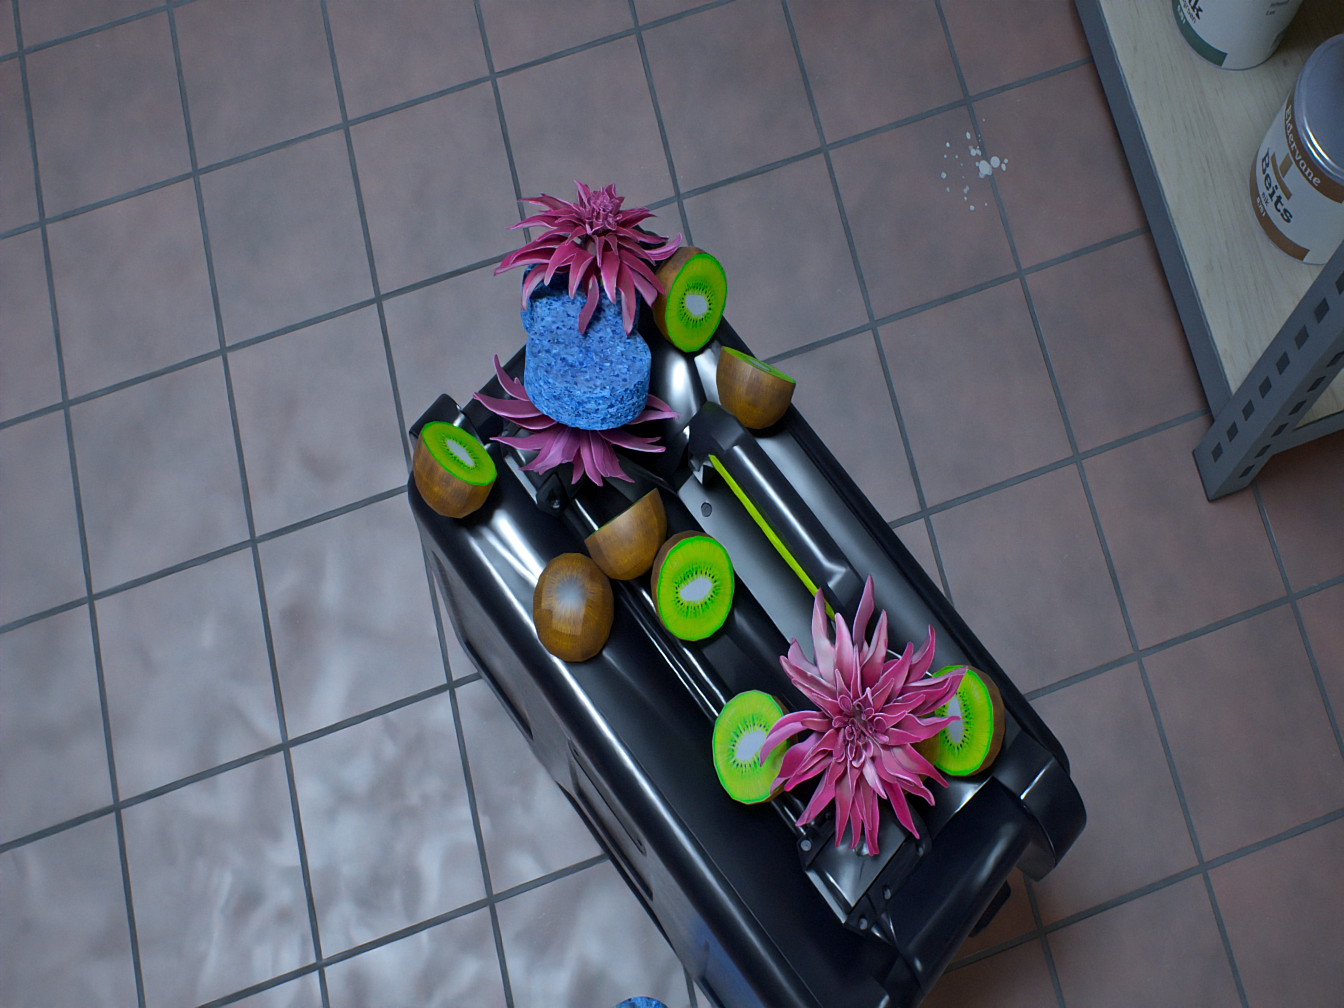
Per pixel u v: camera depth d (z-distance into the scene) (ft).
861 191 4.861
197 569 4.531
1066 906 4.286
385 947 4.251
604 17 5.023
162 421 4.652
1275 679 4.456
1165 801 4.363
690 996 4.219
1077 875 4.308
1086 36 4.790
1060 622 4.498
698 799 3.278
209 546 4.550
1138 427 4.657
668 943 4.144
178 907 4.277
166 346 4.716
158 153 4.888
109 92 4.945
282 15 5.021
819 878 3.212
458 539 3.437
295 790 4.363
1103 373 4.703
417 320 4.741
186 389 4.679
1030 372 4.703
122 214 4.832
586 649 3.305
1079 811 3.270
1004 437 4.647
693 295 3.475
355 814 4.346
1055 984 4.231
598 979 4.230
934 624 3.398
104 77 4.959
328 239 4.812
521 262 3.352
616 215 3.358
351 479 4.606
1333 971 4.242
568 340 3.263
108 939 4.254
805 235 4.821
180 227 4.821
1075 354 4.719
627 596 3.392
